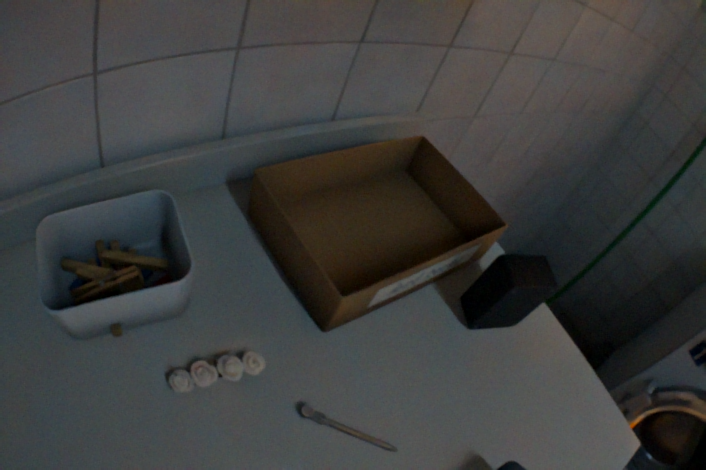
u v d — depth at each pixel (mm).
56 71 273
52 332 313
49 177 357
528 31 605
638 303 1477
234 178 500
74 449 255
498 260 425
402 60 534
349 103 555
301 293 426
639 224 1405
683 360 797
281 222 412
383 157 549
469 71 627
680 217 1238
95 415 285
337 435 354
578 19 636
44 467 226
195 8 319
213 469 298
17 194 337
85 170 388
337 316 394
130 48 312
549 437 407
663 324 1195
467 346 457
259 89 453
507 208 1300
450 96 659
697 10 854
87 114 336
